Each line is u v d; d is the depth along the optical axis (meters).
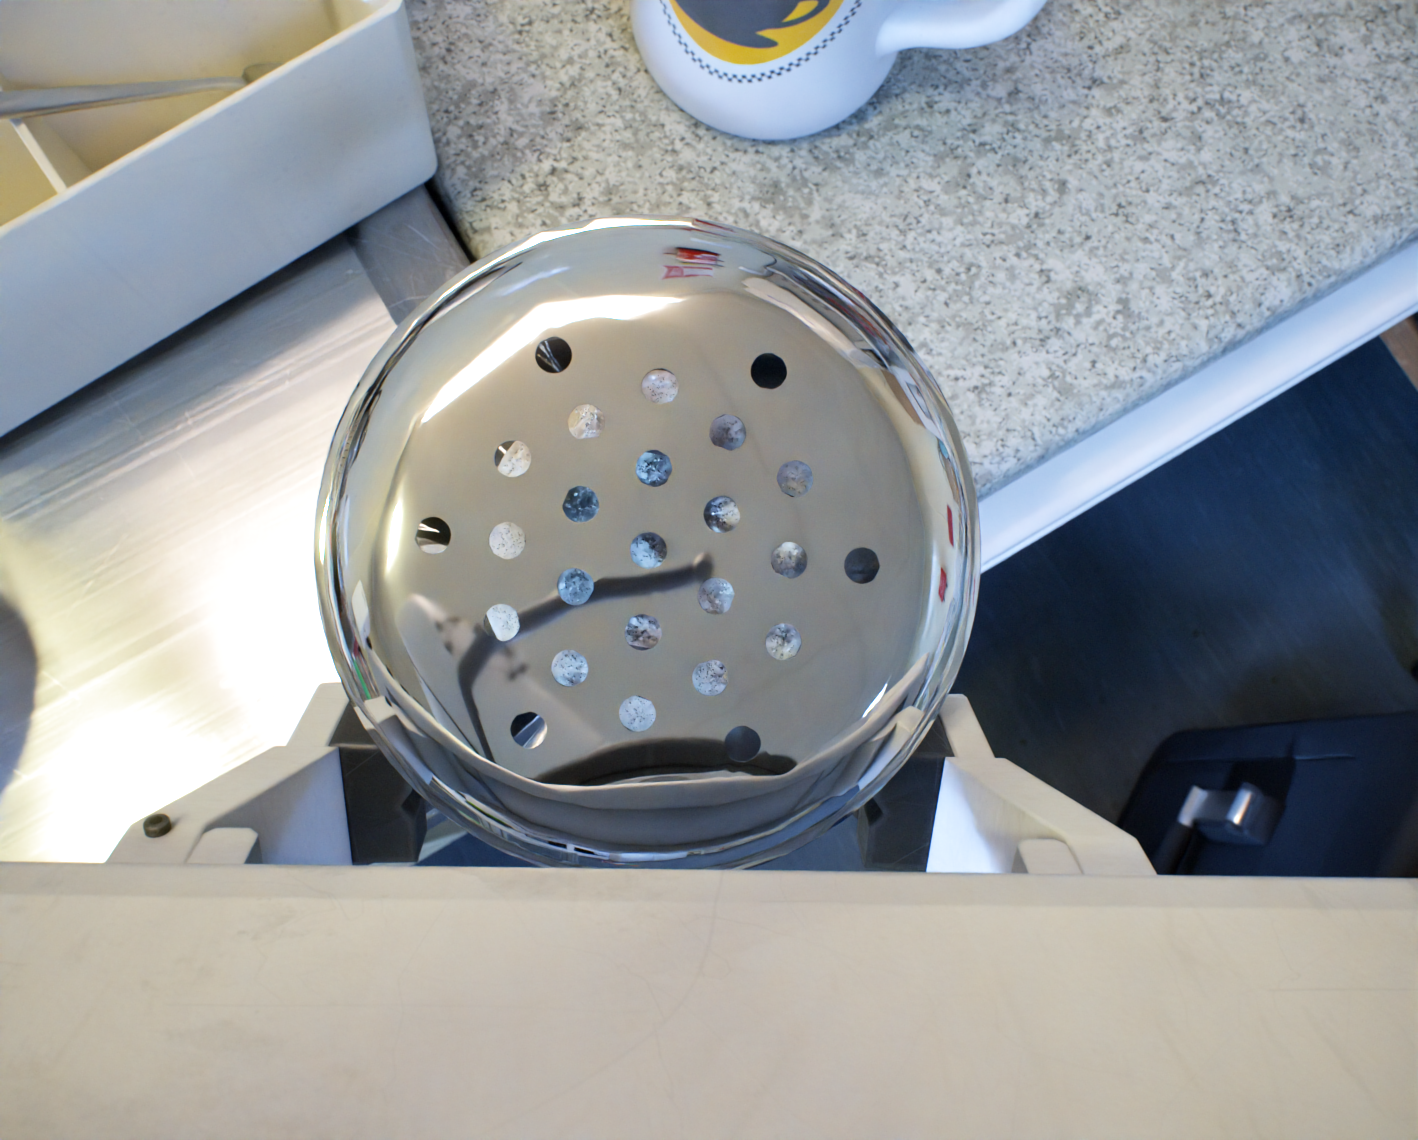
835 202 0.357
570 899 0.100
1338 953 0.098
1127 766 1.240
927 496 0.123
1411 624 1.285
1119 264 0.358
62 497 0.333
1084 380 0.351
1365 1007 0.093
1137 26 0.373
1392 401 1.329
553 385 0.121
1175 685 1.258
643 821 0.123
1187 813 1.005
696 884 0.103
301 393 0.342
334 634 0.126
